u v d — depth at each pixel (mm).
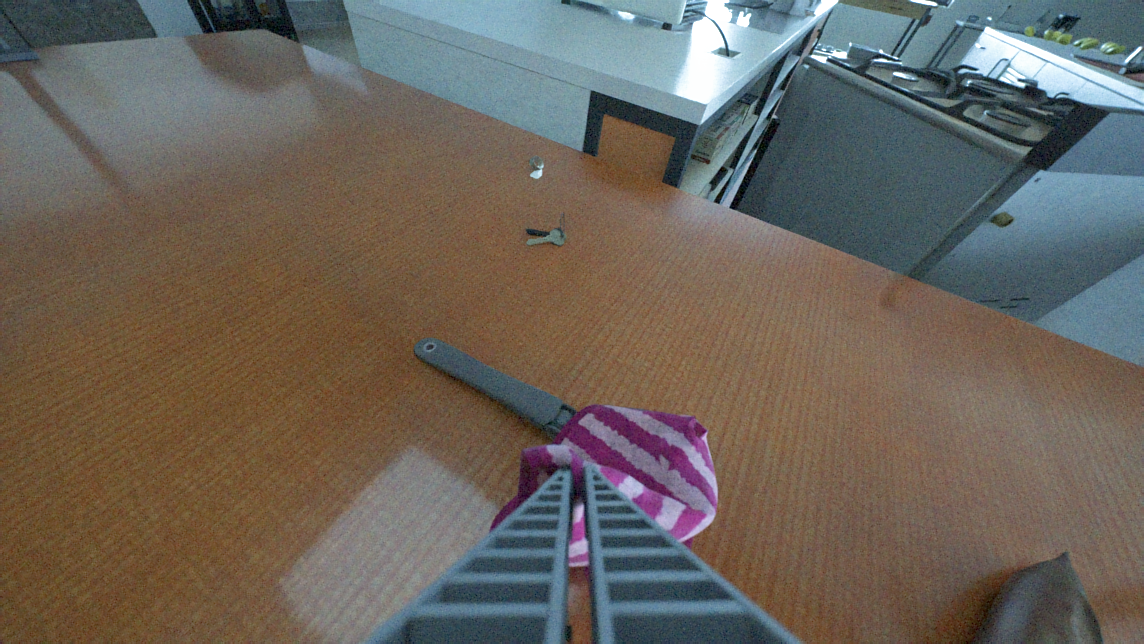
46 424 237
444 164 537
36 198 380
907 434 316
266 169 470
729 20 1260
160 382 265
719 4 1598
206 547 205
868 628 218
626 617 69
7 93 518
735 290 422
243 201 419
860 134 780
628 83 590
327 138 546
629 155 672
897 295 456
